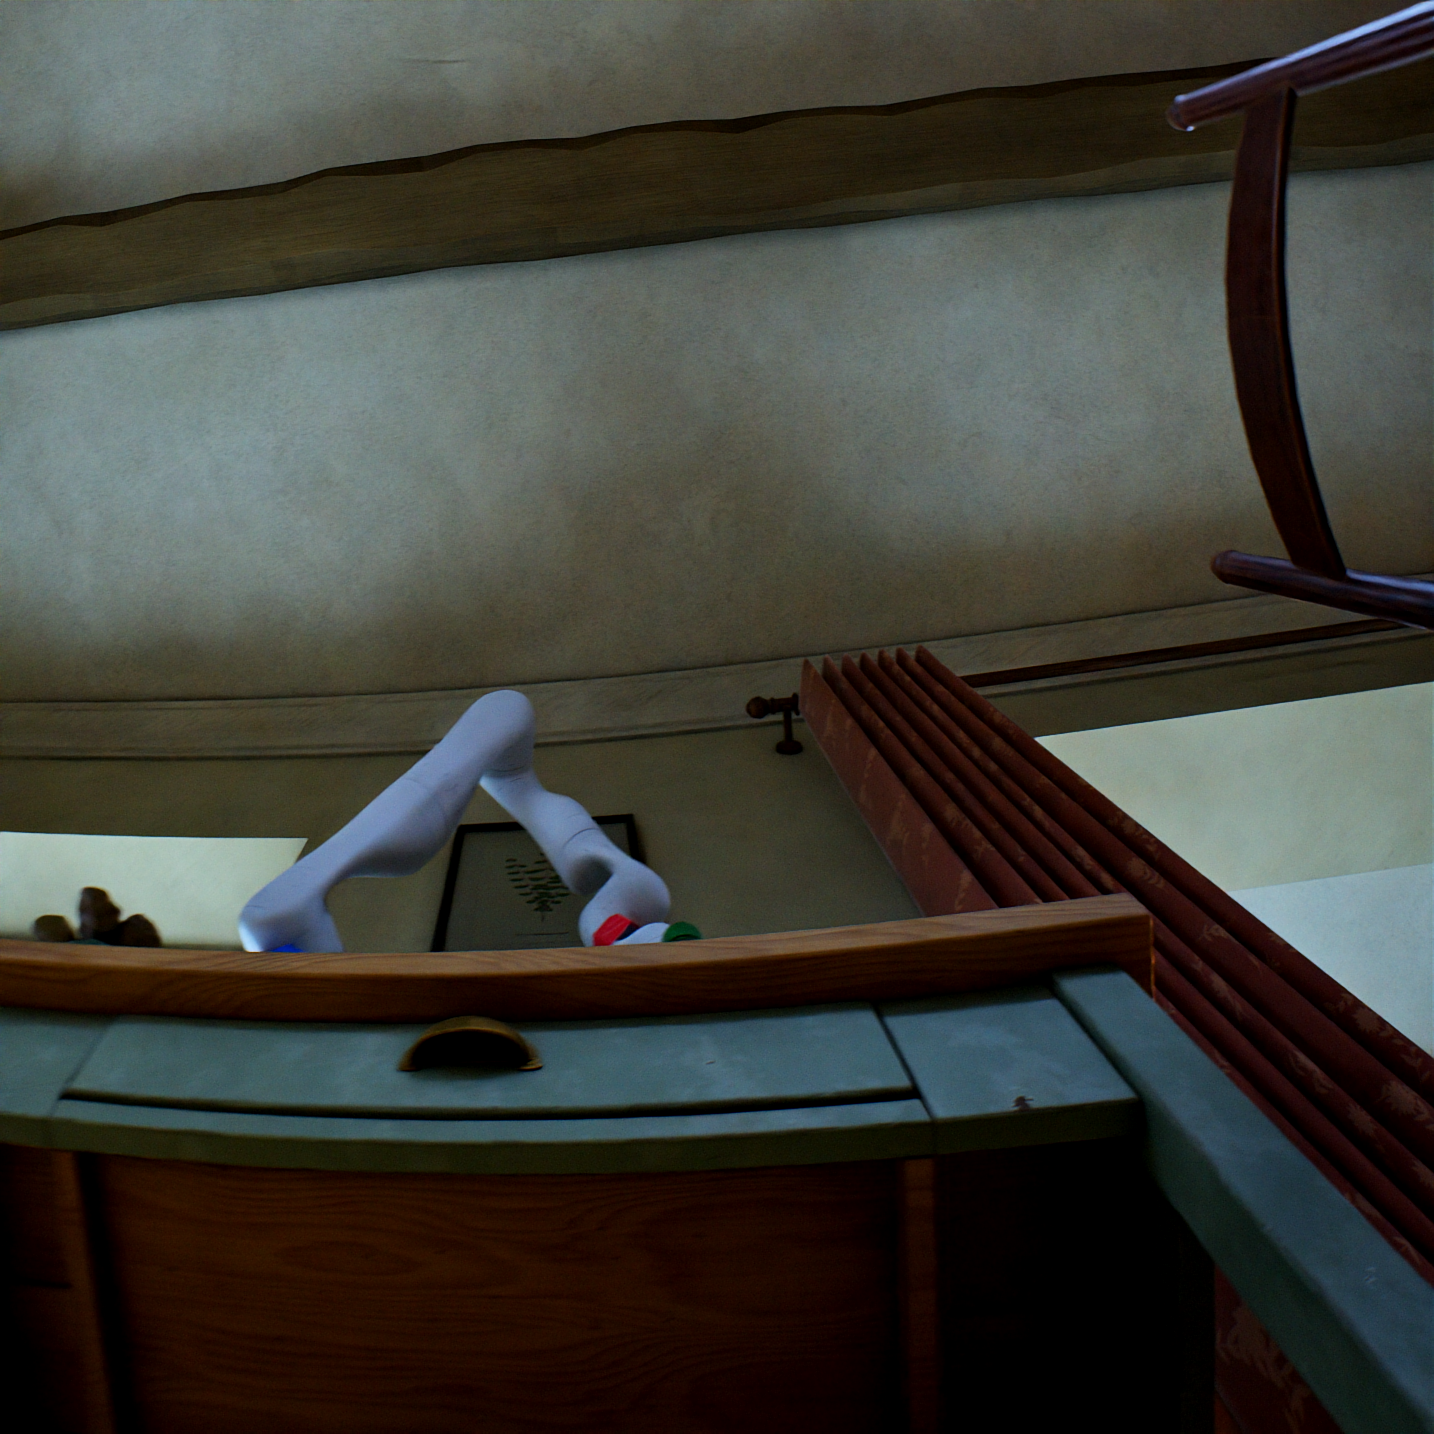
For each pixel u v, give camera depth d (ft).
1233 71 6.671
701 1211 1.503
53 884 6.666
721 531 7.915
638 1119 1.513
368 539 8.378
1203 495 7.262
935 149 7.002
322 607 8.420
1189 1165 1.215
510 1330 1.545
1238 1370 1.894
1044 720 6.496
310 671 8.417
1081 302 7.490
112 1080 1.719
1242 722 6.000
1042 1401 1.624
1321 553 1.867
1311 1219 1.049
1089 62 7.534
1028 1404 1.628
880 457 7.726
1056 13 7.591
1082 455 7.447
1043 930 1.675
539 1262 1.543
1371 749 5.834
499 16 8.358
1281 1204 1.080
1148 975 1.636
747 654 7.841
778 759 6.700
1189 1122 1.245
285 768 7.755
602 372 8.118
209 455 8.628
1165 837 6.057
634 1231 1.519
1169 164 6.755
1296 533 1.932
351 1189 1.601
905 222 7.756
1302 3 7.234
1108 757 6.151
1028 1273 1.643
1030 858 3.857
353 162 8.515
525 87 8.301
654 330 8.062
